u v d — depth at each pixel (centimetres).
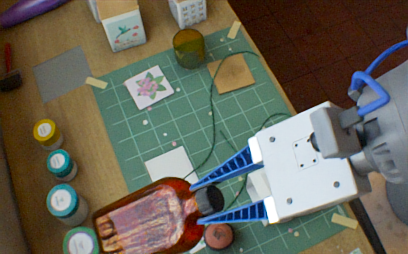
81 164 98.3
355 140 31.6
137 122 102.3
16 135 102.4
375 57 202.1
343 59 202.0
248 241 88.8
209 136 99.9
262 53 204.9
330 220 89.9
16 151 100.5
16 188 96.1
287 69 200.3
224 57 109.6
